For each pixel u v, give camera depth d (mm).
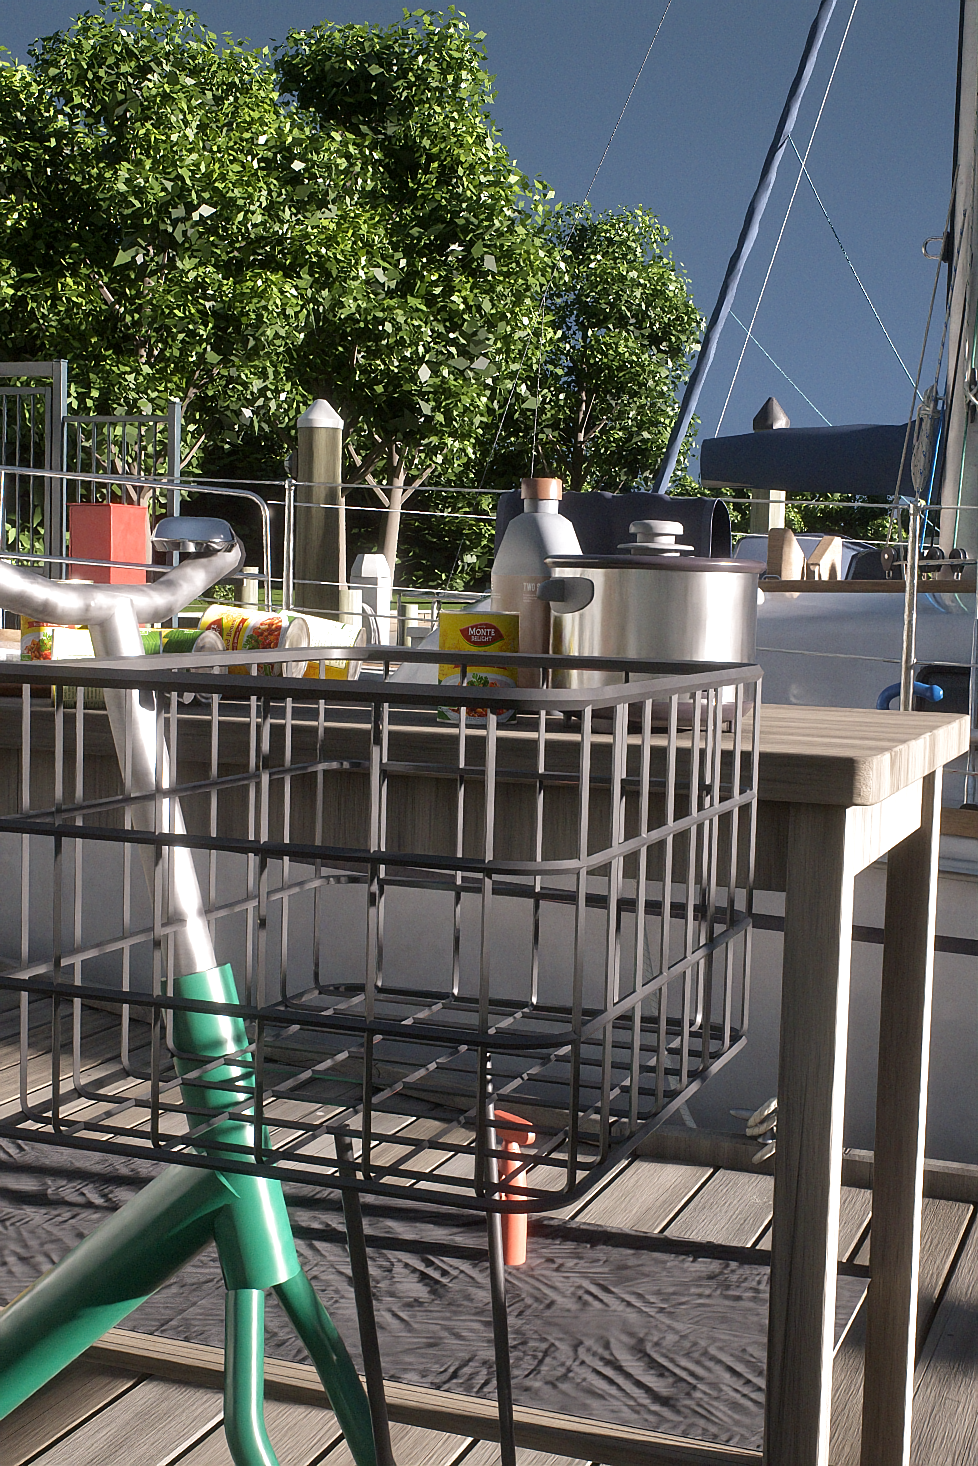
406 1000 1123
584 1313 1953
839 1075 1566
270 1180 991
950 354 5264
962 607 4220
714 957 3748
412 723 1711
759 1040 3720
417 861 759
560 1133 857
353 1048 1003
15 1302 1045
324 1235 2163
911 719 1953
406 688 756
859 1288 2045
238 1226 981
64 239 41657
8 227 40276
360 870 4249
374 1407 886
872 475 11162
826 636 4248
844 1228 2956
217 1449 2154
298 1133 3387
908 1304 2066
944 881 3498
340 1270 2055
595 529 3941
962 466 5210
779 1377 1583
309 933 4372
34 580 933
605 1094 808
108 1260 1006
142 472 43743
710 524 3772
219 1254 993
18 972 852
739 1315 1959
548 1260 2103
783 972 1559
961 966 3493
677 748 1552
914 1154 2052
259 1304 973
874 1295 2079
